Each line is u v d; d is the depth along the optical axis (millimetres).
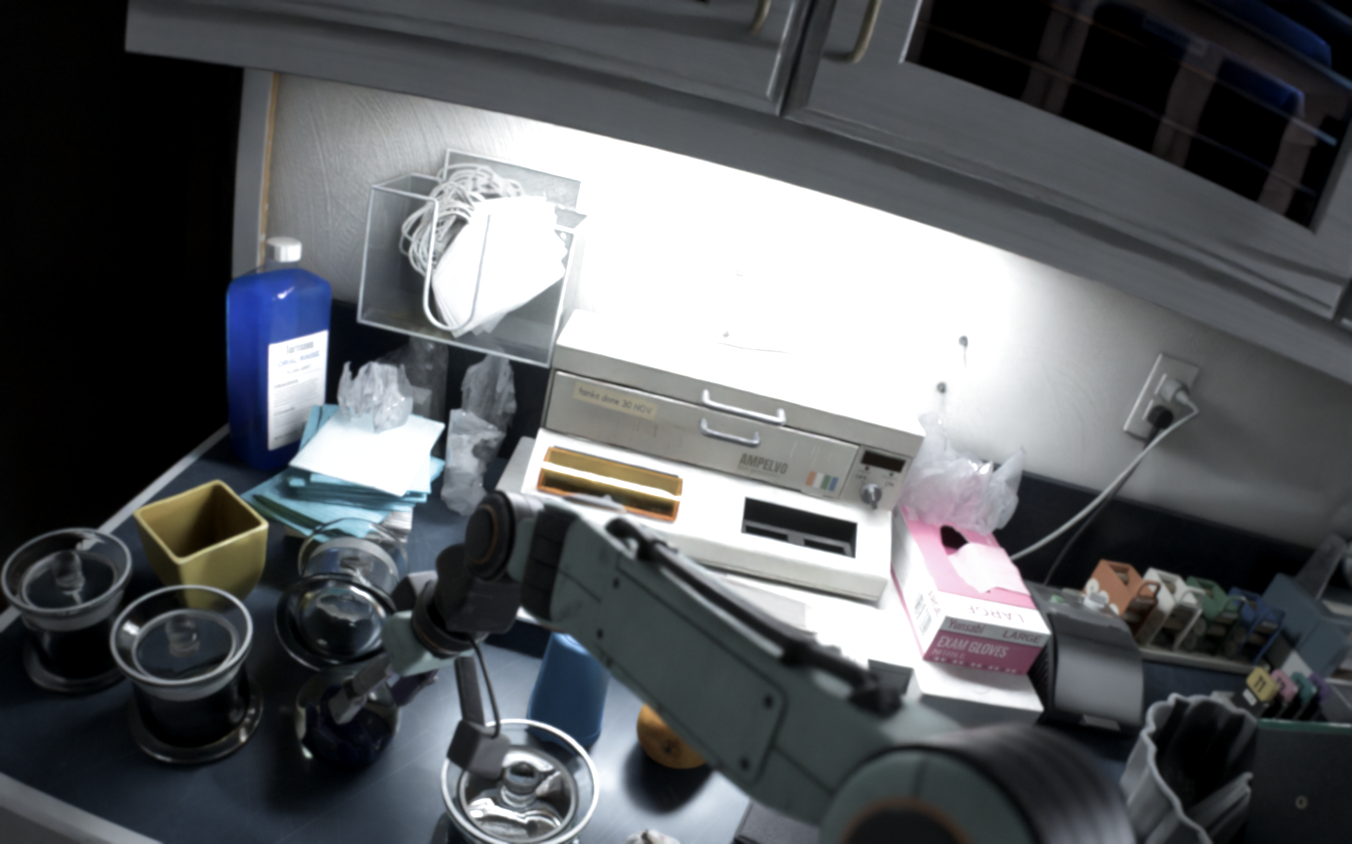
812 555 769
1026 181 496
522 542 350
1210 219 491
